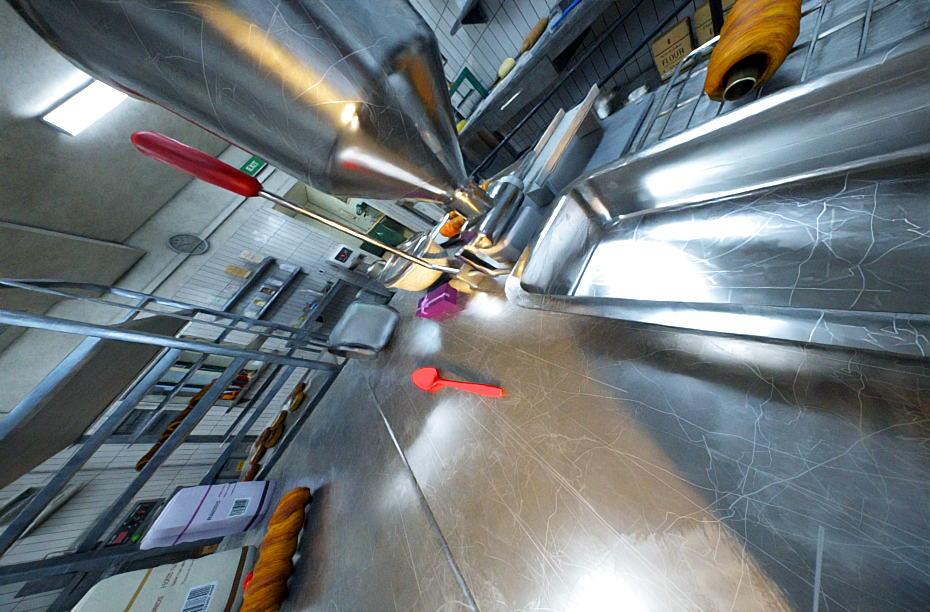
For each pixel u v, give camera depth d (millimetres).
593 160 299
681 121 239
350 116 125
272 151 145
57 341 2184
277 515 299
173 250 2517
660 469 113
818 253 114
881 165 115
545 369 187
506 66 1513
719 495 97
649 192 182
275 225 2966
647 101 289
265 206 2883
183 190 2508
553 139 323
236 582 319
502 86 1519
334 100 119
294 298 3164
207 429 2828
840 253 109
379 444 292
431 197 213
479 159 2595
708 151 141
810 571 76
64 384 452
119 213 2081
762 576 81
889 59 90
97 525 480
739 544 88
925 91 93
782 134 121
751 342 115
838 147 118
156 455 514
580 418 150
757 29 152
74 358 441
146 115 1731
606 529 114
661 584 95
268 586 246
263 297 2981
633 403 135
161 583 296
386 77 120
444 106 158
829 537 77
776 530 84
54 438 567
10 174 1346
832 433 87
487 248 264
